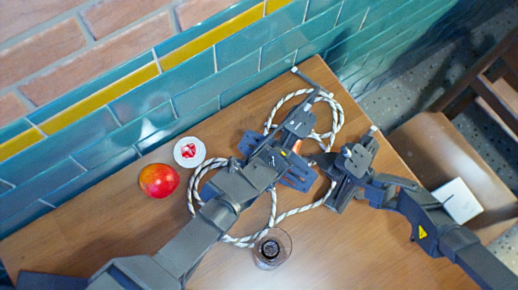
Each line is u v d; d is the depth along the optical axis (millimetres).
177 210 968
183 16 666
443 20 1572
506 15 2050
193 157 958
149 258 551
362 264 947
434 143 1349
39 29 531
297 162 824
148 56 703
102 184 980
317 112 1052
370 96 1897
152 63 727
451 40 1936
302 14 892
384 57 1525
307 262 945
